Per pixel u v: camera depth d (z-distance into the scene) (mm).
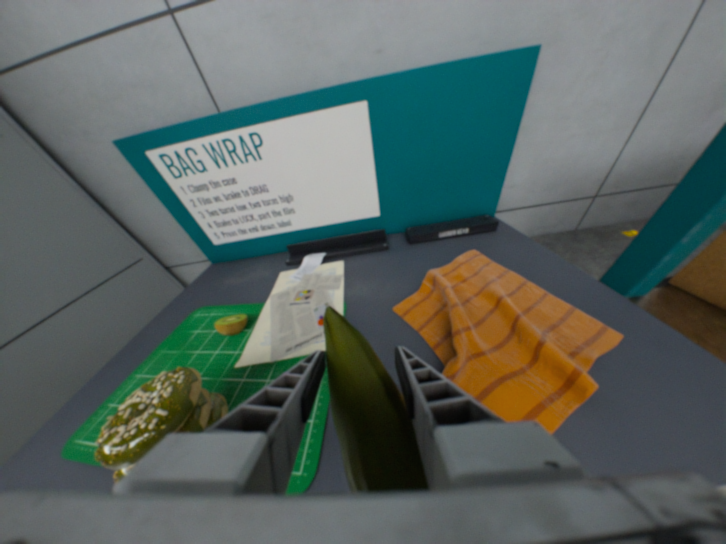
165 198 541
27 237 425
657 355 244
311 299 445
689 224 322
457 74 405
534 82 445
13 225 408
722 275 369
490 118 456
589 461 184
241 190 537
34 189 443
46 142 470
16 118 435
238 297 505
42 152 462
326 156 494
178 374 230
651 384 222
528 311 330
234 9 358
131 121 456
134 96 428
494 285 377
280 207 574
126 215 605
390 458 60
